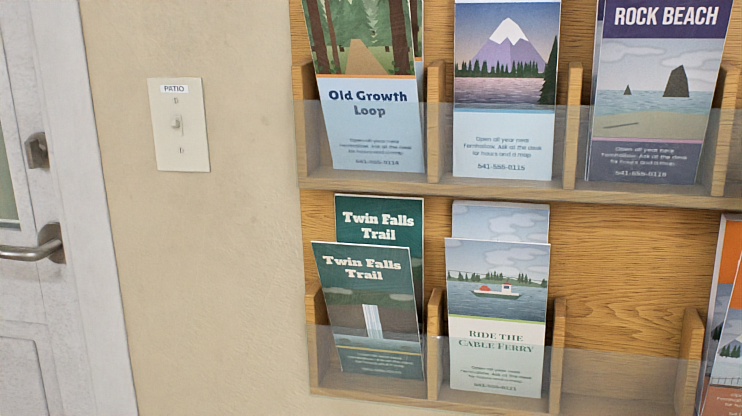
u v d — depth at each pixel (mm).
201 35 823
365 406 928
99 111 885
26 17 867
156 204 907
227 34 815
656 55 641
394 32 676
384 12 664
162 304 953
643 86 662
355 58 705
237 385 966
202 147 861
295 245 879
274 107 829
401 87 717
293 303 905
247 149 854
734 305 692
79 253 951
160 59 844
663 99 666
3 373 1173
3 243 1083
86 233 939
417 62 752
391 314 793
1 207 2446
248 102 835
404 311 785
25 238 1070
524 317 757
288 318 914
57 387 1163
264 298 913
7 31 972
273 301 911
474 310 767
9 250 1011
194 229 906
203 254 914
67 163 912
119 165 902
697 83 649
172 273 934
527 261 711
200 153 864
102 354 996
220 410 986
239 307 926
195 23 820
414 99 723
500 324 771
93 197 919
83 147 899
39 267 1085
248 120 842
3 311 1129
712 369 743
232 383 967
